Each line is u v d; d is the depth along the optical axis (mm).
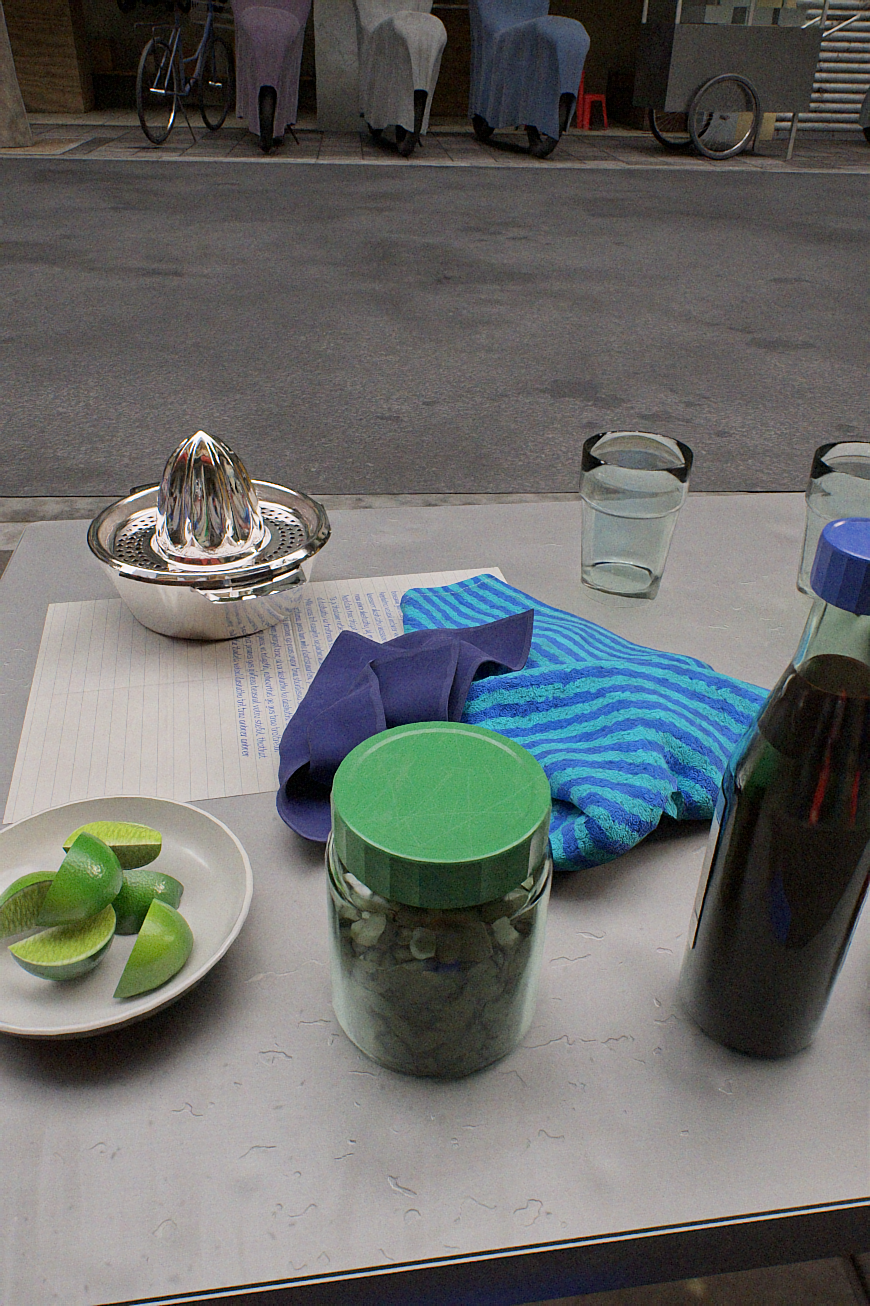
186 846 434
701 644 616
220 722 535
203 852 430
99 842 389
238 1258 305
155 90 6900
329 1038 371
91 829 415
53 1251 305
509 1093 354
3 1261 302
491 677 491
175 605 577
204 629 593
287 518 676
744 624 638
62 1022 360
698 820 479
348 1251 307
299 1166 329
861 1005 390
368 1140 338
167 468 595
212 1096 350
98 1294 295
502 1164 332
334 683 550
